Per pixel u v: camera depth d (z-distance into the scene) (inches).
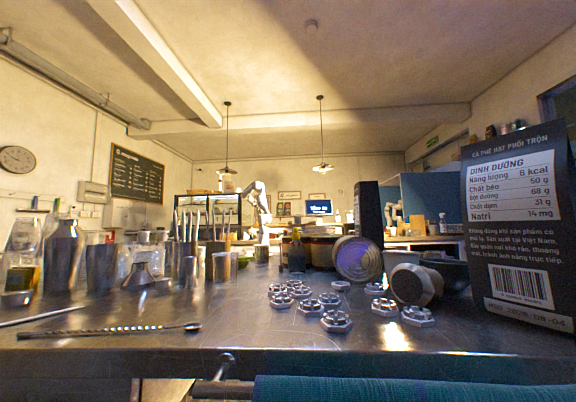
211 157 214.27
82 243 26.55
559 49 82.87
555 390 8.83
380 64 94.20
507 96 103.25
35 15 70.58
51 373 12.32
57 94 102.58
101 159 122.67
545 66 87.67
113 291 23.51
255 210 212.06
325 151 205.40
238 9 69.04
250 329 13.94
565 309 12.52
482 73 101.98
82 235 26.59
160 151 173.85
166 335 13.45
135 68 93.33
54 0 66.14
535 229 13.55
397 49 86.31
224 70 95.69
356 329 13.55
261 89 109.81
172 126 137.66
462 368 10.84
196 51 84.99
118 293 22.70
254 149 195.51
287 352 11.53
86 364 12.23
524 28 79.33
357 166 210.38
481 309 15.94
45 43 80.97
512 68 99.55
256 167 217.78
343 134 167.39
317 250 31.26
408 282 16.91
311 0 66.80
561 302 12.64
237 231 106.97
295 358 11.46
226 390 9.63
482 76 104.07
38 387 13.25
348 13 71.16
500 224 14.95
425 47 85.77
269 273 30.71
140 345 12.40
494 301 15.12
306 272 30.73
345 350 11.38
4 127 84.56
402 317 14.73
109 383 12.97
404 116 127.30
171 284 24.42
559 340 12.03
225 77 100.21
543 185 13.53
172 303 19.18
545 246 13.18
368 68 96.48
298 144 186.15
